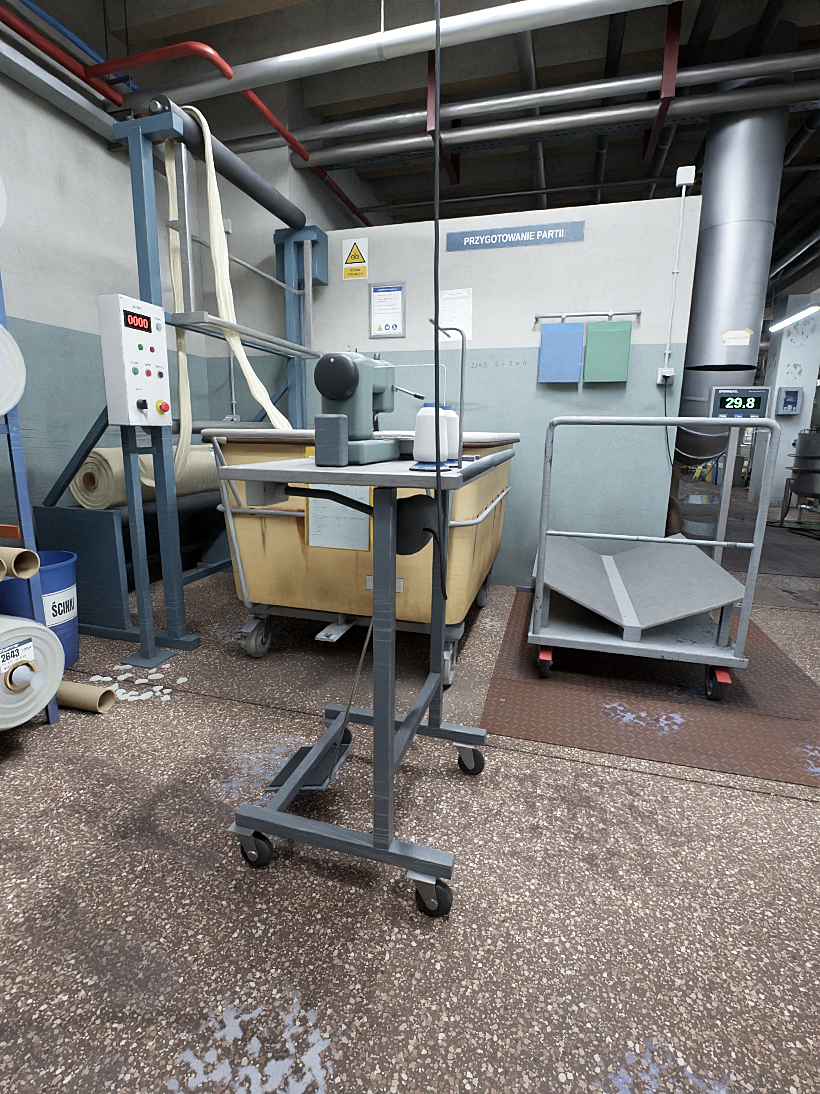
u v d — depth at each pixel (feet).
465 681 6.911
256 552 6.827
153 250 6.739
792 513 22.599
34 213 8.076
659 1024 2.871
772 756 5.262
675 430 9.776
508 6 6.959
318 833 3.644
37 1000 2.941
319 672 7.113
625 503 10.277
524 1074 2.638
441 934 3.399
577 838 4.230
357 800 4.646
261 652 7.512
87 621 8.262
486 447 5.728
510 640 8.007
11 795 4.615
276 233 10.371
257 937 3.358
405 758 5.259
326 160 10.796
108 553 7.864
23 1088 2.531
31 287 8.130
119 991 3.005
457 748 4.962
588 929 3.441
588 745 5.480
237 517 6.769
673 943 3.344
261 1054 2.710
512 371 10.401
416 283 10.597
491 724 5.846
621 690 6.474
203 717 5.952
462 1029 2.844
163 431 7.160
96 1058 2.670
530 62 9.014
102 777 4.888
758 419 5.301
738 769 5.095
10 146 7.637
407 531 3.181
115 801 4.574
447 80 10.425
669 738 5.564
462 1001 2.989
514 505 10.904
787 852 4.090
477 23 7.109
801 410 23.536
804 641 8.377
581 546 9.882
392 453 4.003
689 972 3.158
